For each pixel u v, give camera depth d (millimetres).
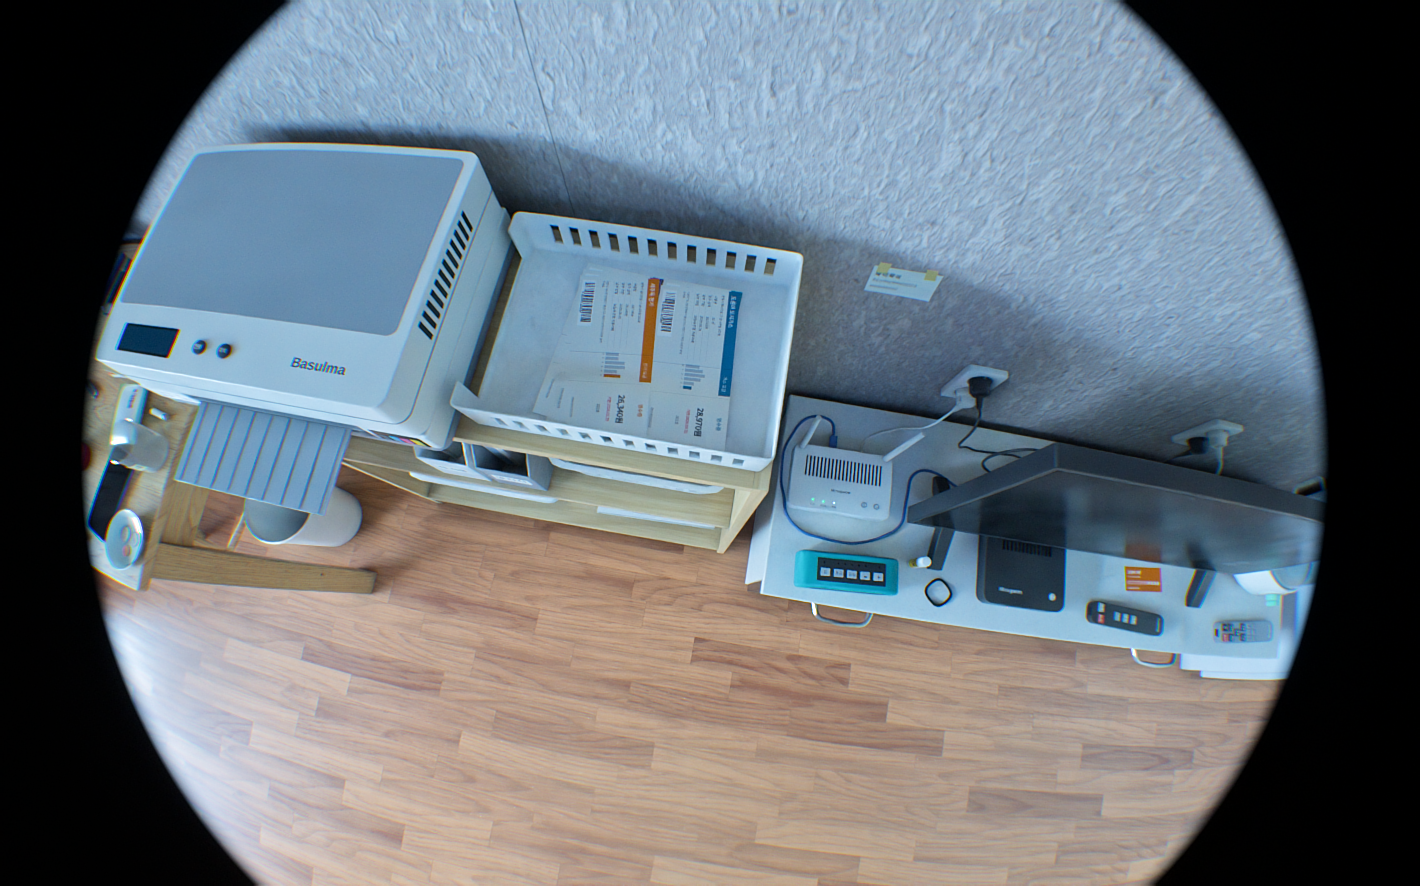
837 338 875
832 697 1346
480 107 528
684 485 874
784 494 1016
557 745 1298
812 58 425
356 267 500
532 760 1287
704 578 1416
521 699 1324
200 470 549
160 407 745
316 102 532
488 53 462
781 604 1404
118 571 674
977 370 872
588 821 1252
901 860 1241
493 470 881
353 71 489
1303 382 678
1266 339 621
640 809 1264
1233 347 663
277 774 1243
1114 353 754
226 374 469
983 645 1387
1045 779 1295
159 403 747
